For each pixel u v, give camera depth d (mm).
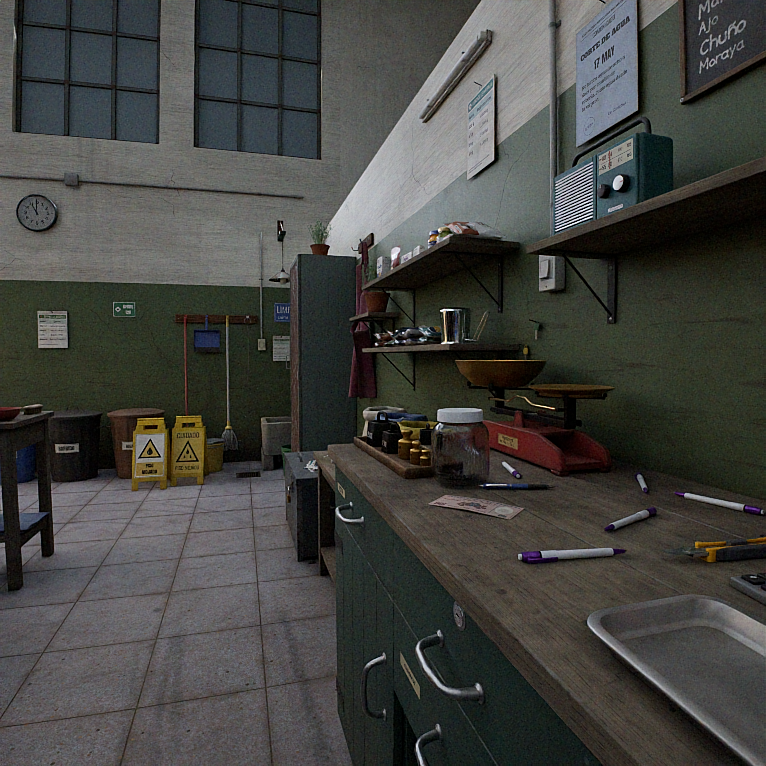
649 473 998
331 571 2146
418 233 2393
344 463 1120
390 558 829
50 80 4486
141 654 1758
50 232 4483
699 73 888
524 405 1514
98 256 4611
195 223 4849
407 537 695
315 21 5191
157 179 4730
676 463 975
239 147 5007
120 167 4630
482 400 1780
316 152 5256
